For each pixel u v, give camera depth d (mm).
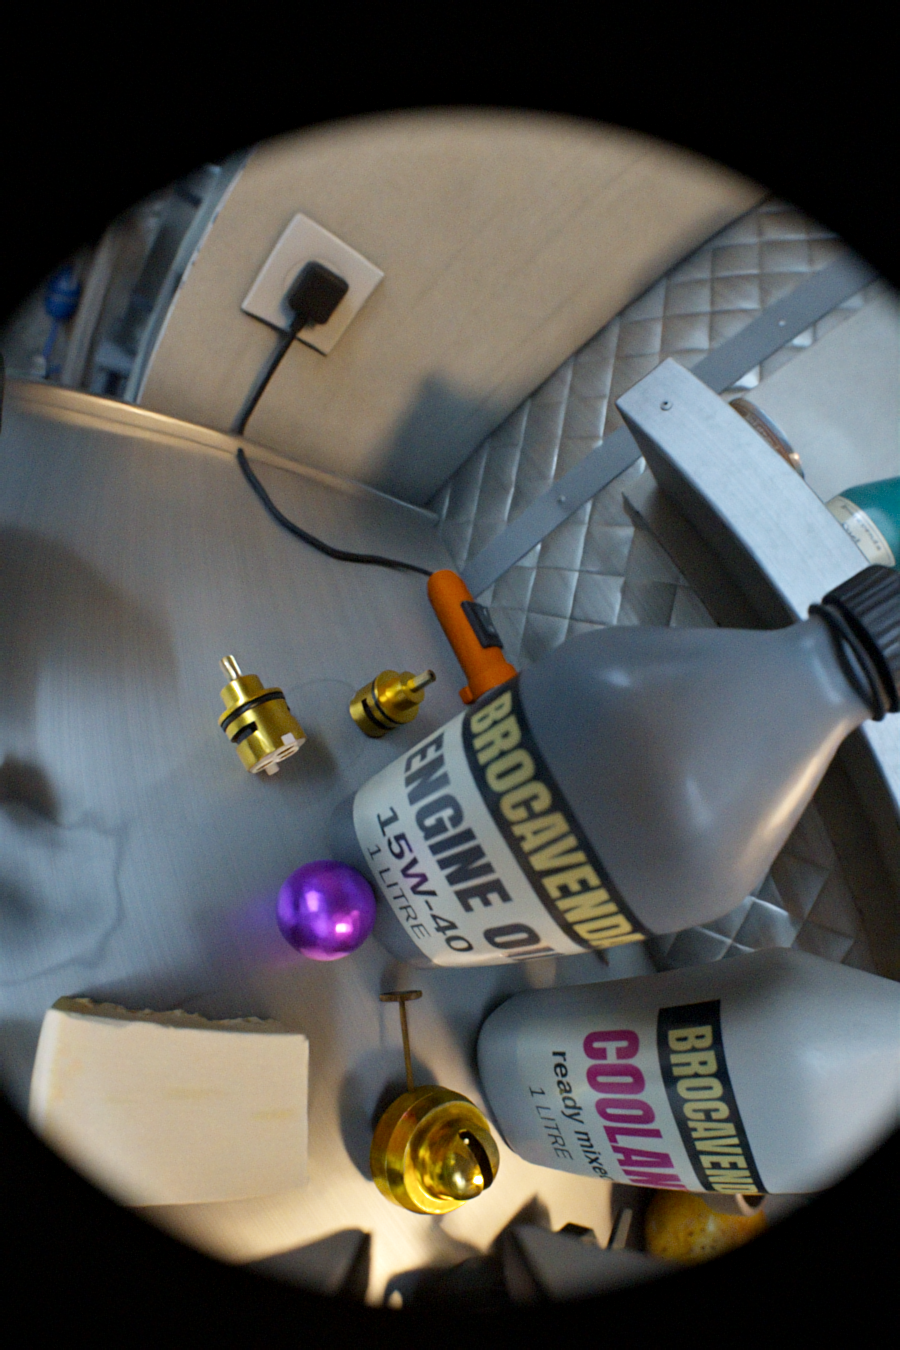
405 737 268
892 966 195
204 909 134
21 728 110
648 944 347
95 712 136
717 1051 101
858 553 137
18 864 91
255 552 251
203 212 335
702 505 200
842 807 232
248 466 280
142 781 140
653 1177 100
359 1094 130
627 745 95
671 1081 106
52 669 128
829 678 82
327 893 137
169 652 175
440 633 368
